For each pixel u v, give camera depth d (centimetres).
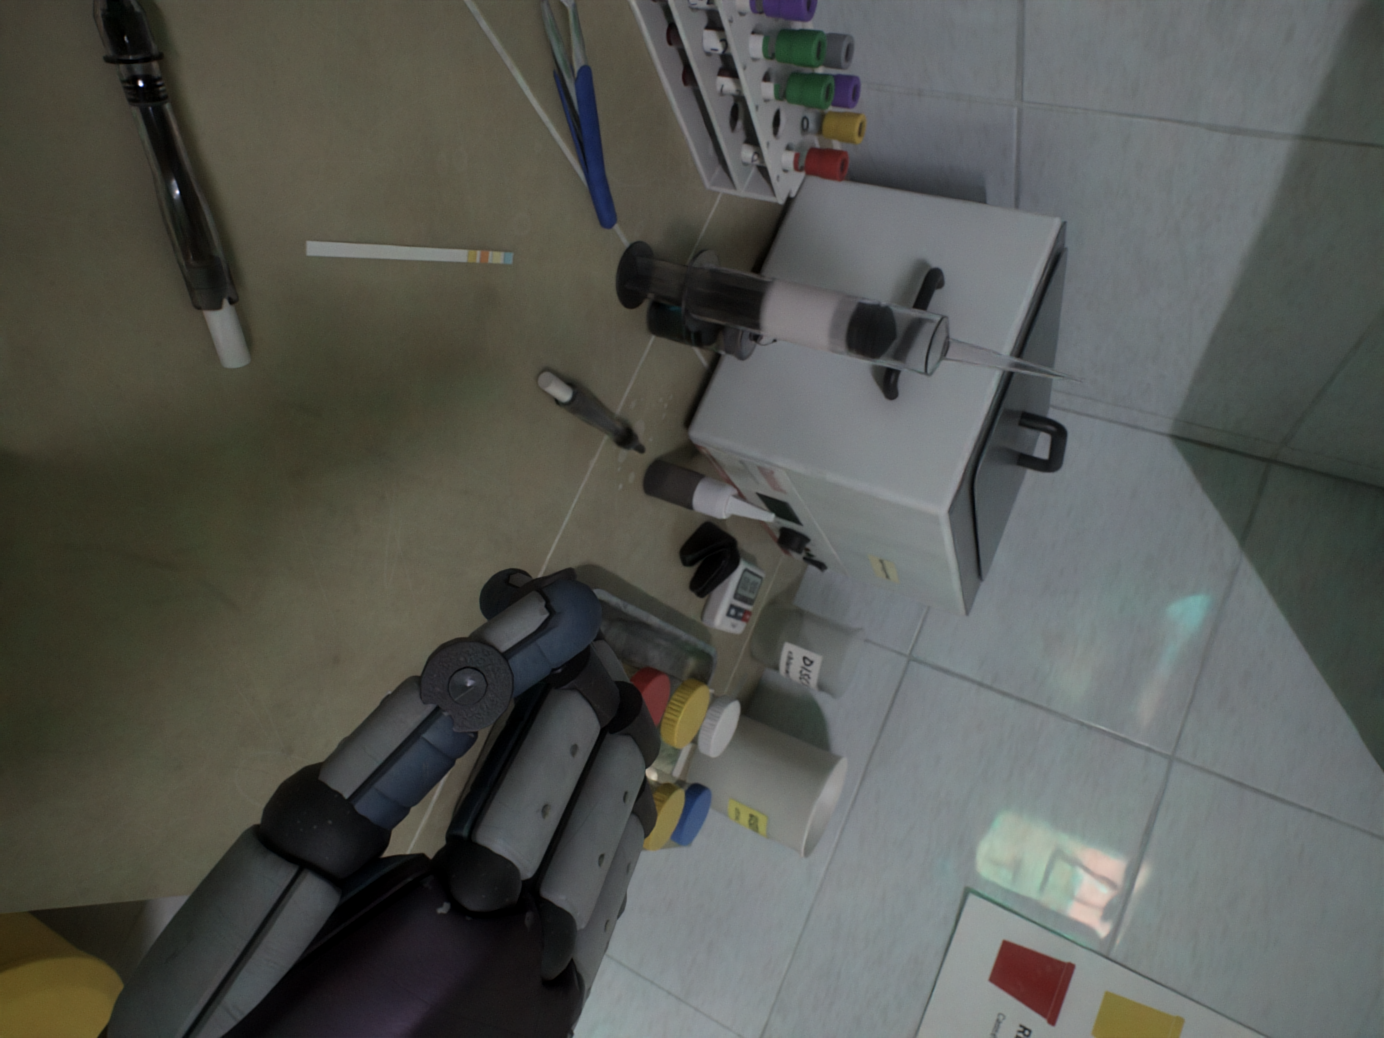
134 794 31.9
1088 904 80.8
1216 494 88.1
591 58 40.9
